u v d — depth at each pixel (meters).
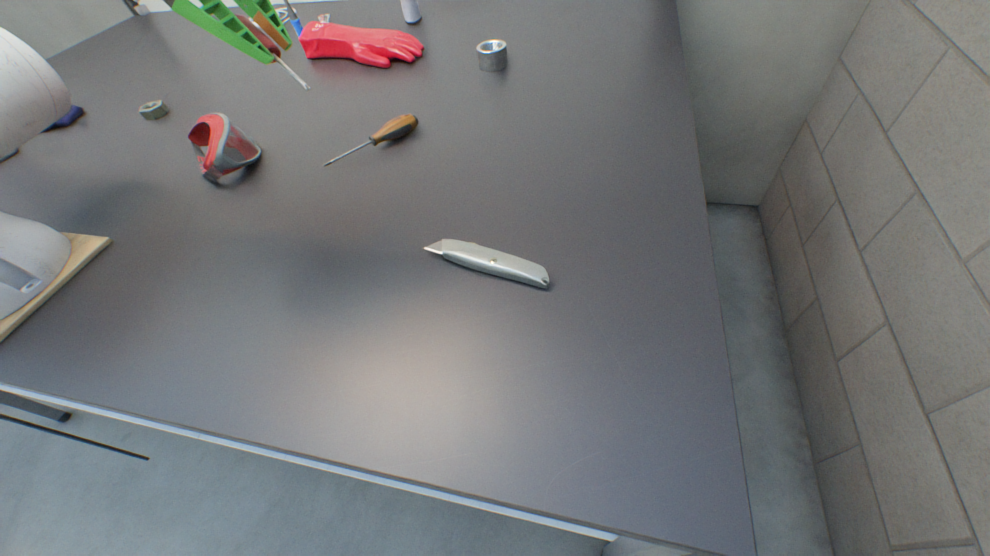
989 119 0.664
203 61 1.074
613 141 0.628
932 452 0.691
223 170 0.662
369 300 0.480
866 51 1.026
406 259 0.516
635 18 0.923
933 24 0.812
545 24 0.963
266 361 0.442
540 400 0.378
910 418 0.746
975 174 0.677
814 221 1.173
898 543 0.738
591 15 0.965
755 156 1.454
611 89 0.731
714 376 0.374
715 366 0.379
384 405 0.393
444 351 0.424
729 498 0.311
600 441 0.349
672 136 0.618
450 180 0.612
